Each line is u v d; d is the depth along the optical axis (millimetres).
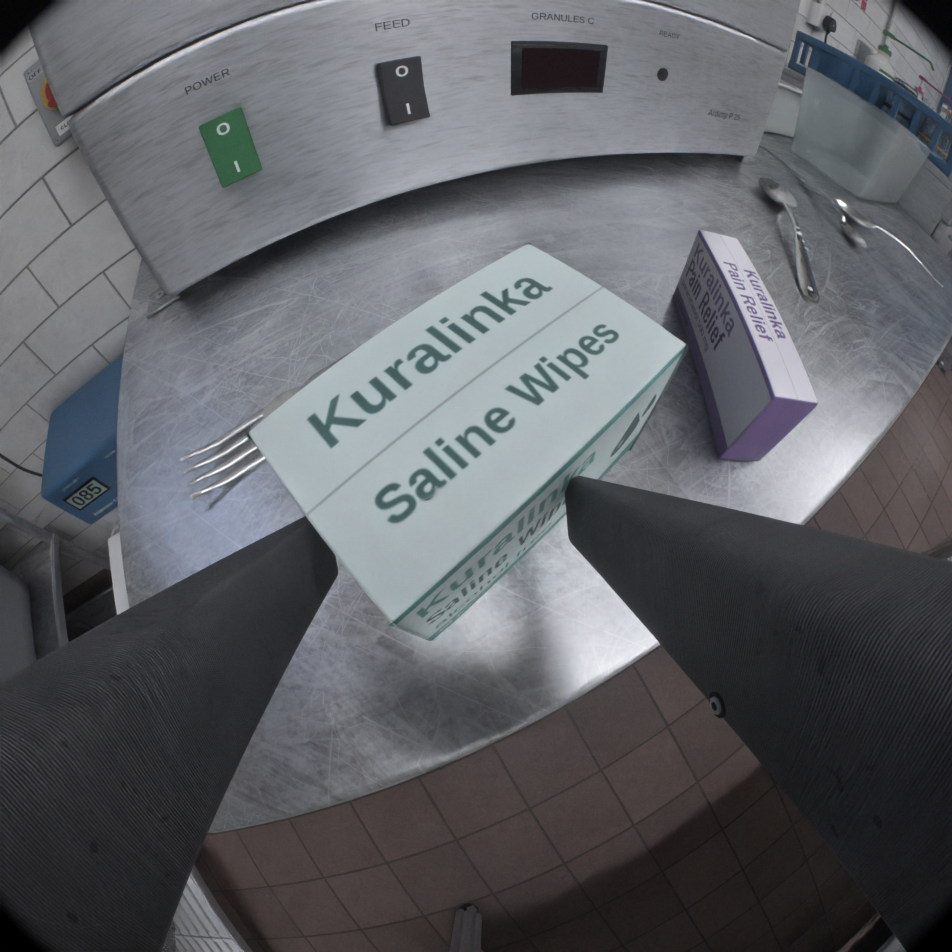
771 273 204
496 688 121
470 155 202
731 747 831
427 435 89
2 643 376
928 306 213
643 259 202
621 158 265
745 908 577
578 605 131
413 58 130
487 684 122
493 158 210
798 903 530
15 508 555
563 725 900
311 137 152
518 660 125
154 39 60
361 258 207
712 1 110
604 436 94
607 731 886
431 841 778
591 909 663
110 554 566
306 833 774
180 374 180
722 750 831
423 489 84
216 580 51
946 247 388
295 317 190
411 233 215
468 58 142
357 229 221
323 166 170
